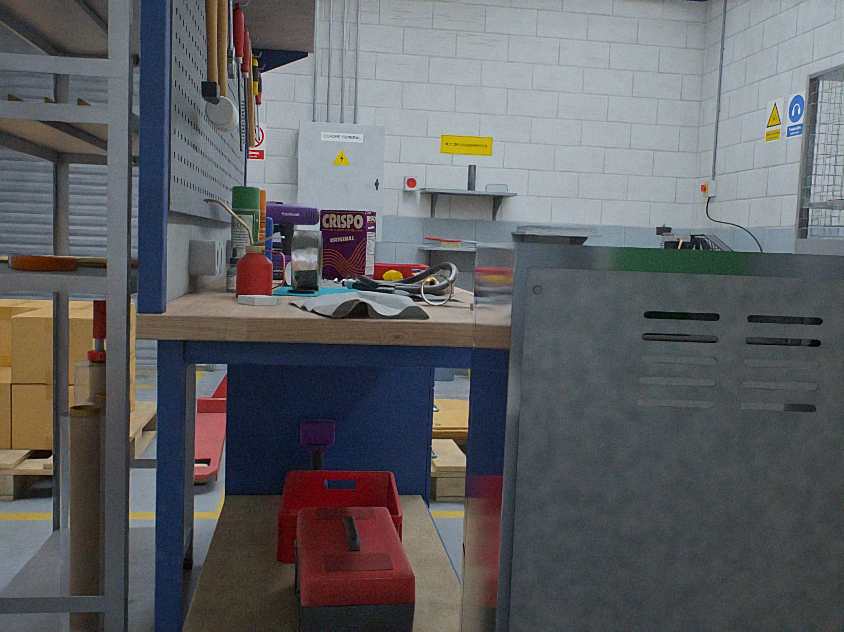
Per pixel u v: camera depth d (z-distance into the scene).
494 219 6.429
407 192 6.328
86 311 3.499
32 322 3.202
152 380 5.702
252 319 1.288
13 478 3.065
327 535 1.689
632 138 6.523
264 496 2.509
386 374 2.541
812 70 5.107
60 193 2.394
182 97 1.429
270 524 2.266
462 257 6.431
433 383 2.567
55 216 2.386
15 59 1.439
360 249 2.471
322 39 6.140
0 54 1.435
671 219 6.627
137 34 2.108
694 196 6.626
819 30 5.049
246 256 1.668
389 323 1.317
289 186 6.207
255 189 1.950
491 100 6.348
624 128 6.507
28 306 3.618
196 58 1.587
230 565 1.973
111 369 1.510
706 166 6.439
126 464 1.539
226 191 2.231
